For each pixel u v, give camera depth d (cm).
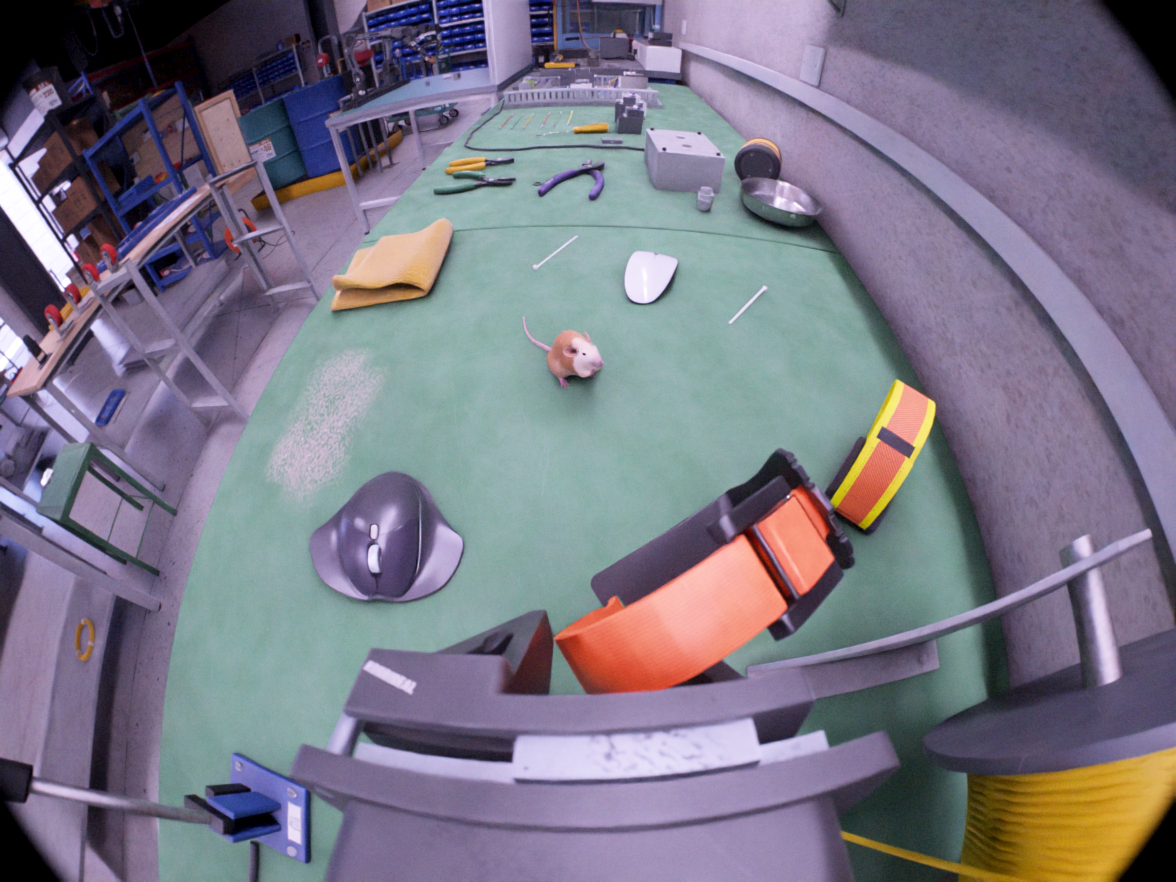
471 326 43.5
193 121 136.4
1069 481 19.3
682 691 6.2
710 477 33.2
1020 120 16.1
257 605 26.3
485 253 52.0
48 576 84.1
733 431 35.7
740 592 8.5
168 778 15.5
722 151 81.0
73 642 60.1
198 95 347.4
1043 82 11.2
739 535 9.9
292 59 451.1
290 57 438.8
